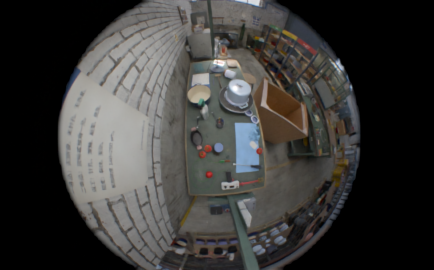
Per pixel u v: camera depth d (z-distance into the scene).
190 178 0.697
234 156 0.708
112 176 0.116
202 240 0.956
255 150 0.698
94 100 0.062
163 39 0.274
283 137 1.046
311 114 0.698
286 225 0.654
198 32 0.591
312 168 1.180
